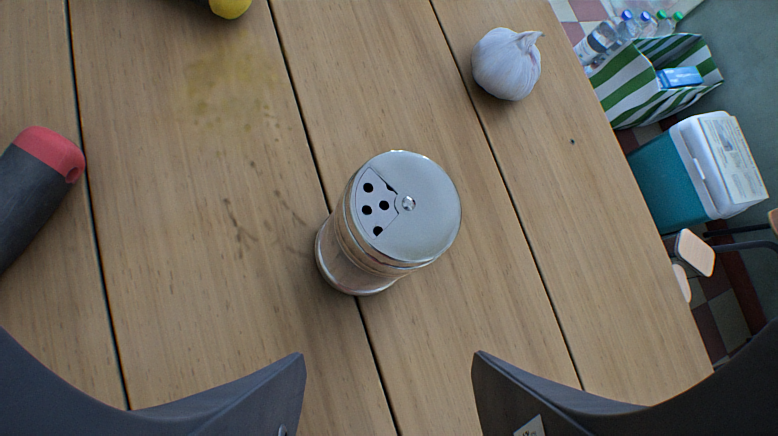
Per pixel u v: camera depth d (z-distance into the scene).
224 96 0.258
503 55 0.286
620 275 0.307
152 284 0.216
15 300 0.194
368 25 0.306
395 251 0.163
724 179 1.241
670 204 1.417
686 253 1.133
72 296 0.203
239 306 0.225
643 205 0.335
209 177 0.241
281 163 0.256
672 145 1.362
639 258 0.317
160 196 0.230
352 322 0.240
